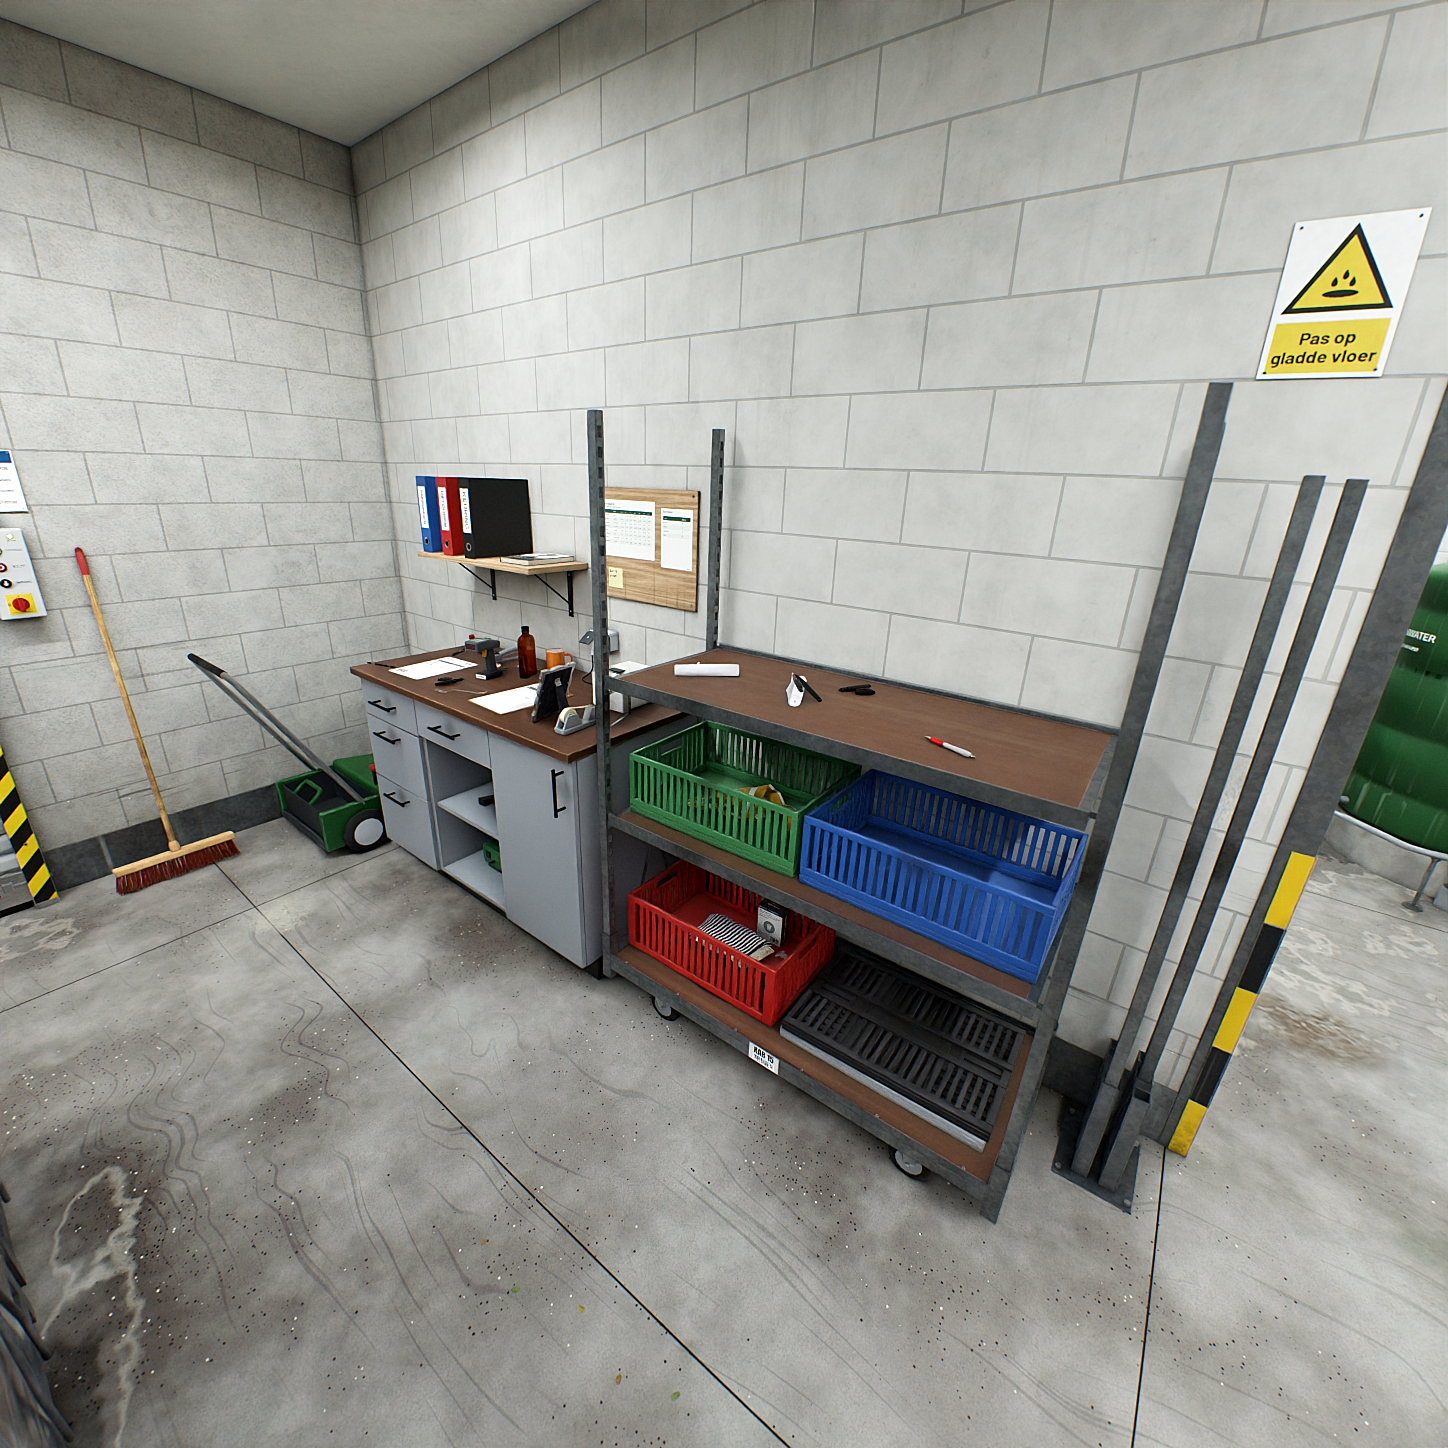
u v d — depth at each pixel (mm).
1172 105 1235
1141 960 1704
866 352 1729
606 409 2336
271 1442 1144
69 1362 1226
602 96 2006
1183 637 1465
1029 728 1573
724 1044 2087
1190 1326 1375
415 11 1983
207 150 2472
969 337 1570
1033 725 1596
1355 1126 1849
